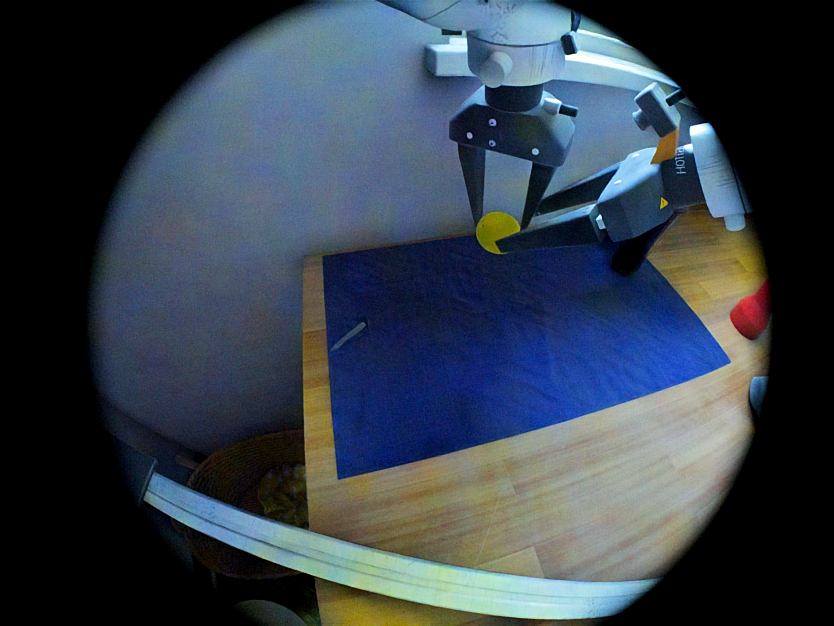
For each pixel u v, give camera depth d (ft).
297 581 2.831
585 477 0.960
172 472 2.781
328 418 1.065
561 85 1.183
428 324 1.322
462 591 0.708
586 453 1.008
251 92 0.949
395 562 0.734
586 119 1.333
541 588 0.696
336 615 0.717
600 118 1.340
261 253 1.500
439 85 1.099
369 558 0.737
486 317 1.356
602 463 0.987
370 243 1.630
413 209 1.530
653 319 1.378
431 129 1.234
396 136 1.224
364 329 1.281
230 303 1.700
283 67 0.918
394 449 1.006
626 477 0.956
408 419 1.069
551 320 1.356
